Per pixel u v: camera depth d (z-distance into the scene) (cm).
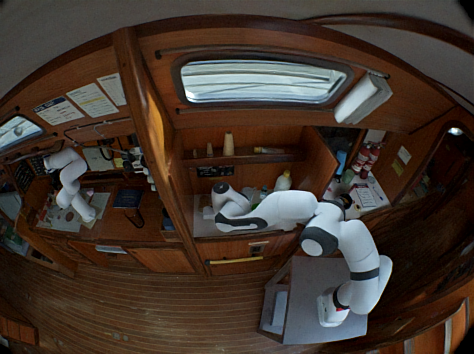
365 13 11.4
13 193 109.5
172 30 29.3
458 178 110.6
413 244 160.0
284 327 64.5
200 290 150.6
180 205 70.0
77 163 72.4
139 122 39.5
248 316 133.2
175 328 121.8
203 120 71.0
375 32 18.0
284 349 106.8
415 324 42.8
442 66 12.0
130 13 16.8
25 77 23.0
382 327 72.2
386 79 40.5
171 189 61.7
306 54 37.2
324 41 33.2
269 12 24.5
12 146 50.8
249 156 85.2
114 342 98.4
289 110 67.1
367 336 78.2
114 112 55.3
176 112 60.4
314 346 104.3
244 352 107.5
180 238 84.4
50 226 95.2
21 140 50.8
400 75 38.0
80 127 58.1
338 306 57.5
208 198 112.7
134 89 33.5
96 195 121.2
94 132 65.8
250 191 122.3
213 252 110.5
